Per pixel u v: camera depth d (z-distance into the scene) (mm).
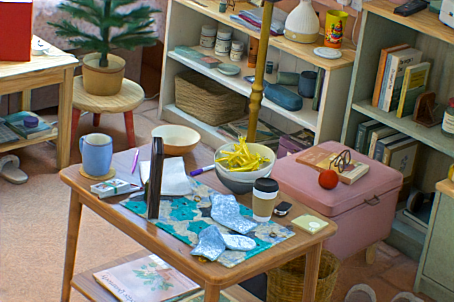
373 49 3495
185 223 2512
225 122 4190
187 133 2916
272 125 4222
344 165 3208
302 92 3889
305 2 3672
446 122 3345
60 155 3780
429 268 3240
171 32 4161
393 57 3422
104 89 3889
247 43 4225
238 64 4147
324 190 3112
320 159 3257
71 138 3944
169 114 4294
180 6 4138
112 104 3851
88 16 3799
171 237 2450
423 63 3447
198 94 4143
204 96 4124
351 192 3132
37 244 3314
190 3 3994
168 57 4206
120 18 3707
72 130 3932
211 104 4114
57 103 4234
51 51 3686
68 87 3663
